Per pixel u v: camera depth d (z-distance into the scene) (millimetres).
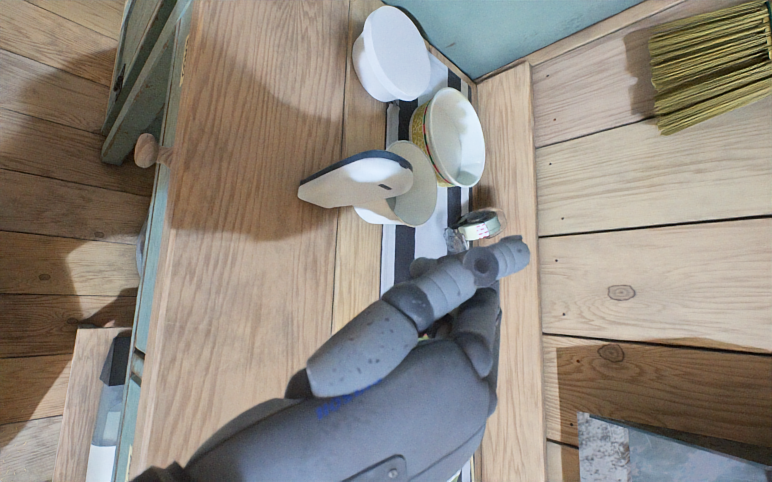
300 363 316
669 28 437
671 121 375
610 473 361
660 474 339
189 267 258
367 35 364
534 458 460
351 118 388
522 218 517
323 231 347
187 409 249
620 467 356
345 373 110
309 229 336
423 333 130
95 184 902
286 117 329
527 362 483
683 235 401
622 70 468
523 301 499
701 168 397
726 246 374
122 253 929
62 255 845
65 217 855
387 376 112
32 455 780
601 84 484
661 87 401
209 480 93
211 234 271
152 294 330
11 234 788
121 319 916
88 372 771
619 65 471
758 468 305
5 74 804
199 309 260
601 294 450
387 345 116
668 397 390
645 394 404
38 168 829
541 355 481
